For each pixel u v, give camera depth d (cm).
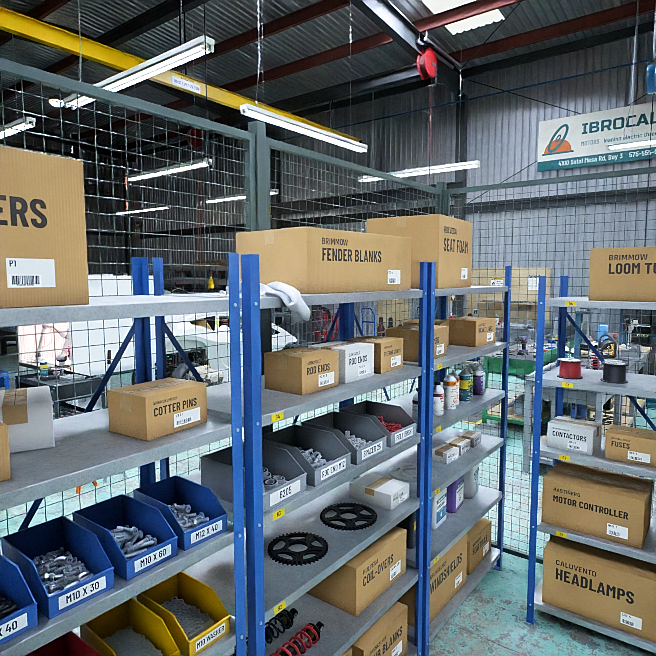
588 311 468.4
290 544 193.4
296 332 1237.6
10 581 110.0
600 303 244.8
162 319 172.4
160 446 122.7
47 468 108.7
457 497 295.1
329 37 942.3
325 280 177.7
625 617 251.4
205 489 148.3
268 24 905.9
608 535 254.2
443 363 243.8
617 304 240.5
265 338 214.8
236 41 955.8
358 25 899.8
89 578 112.3
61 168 104.9
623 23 852.4
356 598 204.4
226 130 193.6
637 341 890.6
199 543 136.4
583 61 907.9
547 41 918.5
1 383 518.9
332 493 240.2
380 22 787.8
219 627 143.5
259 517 150.2
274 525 209.5
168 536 132.3
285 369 178.3
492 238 1030.4
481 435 327.3
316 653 185.4
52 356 695.5
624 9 804.4
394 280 209.9
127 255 1723.7
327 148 1255.6
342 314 253.0
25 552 124.4
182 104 1260.6
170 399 131.6
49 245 103.8
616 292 243.2
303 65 1028.4
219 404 162.8
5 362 1122.1
